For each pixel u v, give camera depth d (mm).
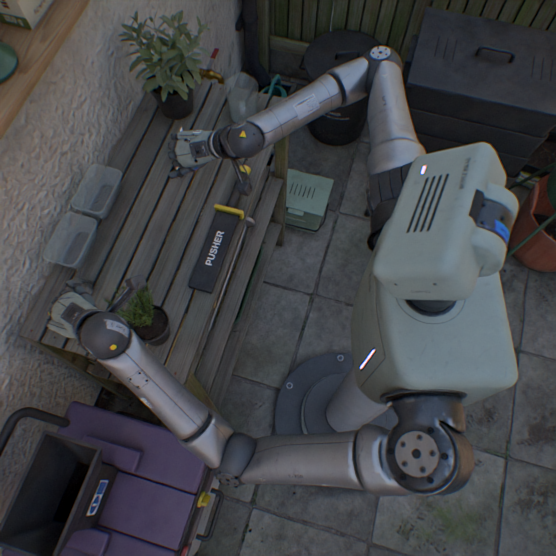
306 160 2402
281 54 2491
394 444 668
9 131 996
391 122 880
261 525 1776
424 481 630
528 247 2050
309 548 1748
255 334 2055
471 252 482
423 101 1587
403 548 1750
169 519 1108
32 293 1226
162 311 1104
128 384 749
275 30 2380
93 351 711
